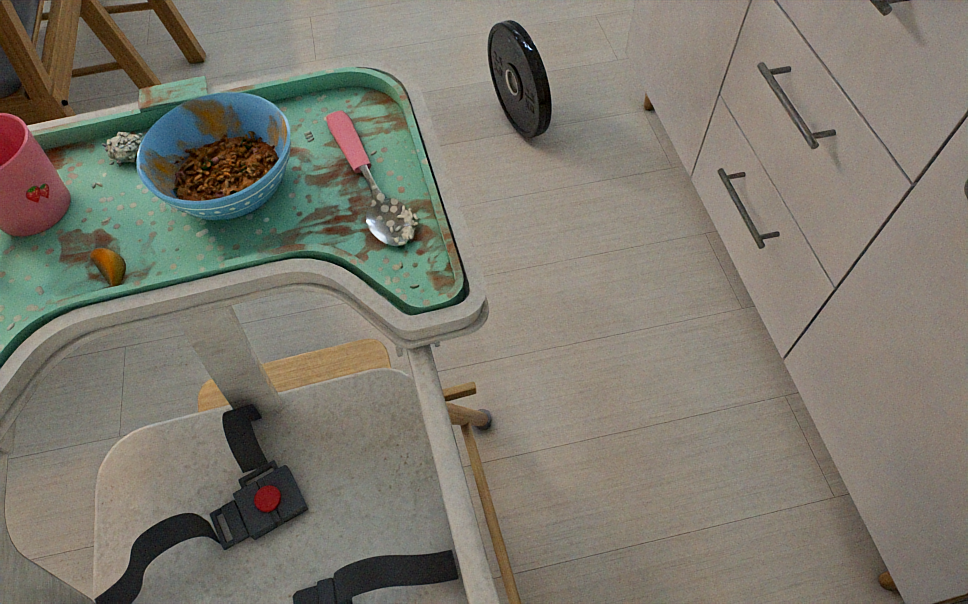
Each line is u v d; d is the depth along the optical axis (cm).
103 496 63.1
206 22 191.4
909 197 79.2
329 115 61.5
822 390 104.9
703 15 118.5
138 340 137.1
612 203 151.7
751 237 117.5
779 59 99.1
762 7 100.7
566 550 113.0
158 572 59.3
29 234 56.0
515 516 116.3
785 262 108.4
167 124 56.4
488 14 188.8
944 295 76.9
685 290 139.0
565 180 155.7
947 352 78.1
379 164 59.2
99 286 53.4
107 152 61.2
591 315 136.7
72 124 60.6
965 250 72.7
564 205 151.8
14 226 54.9
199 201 50.9
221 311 54.8
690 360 130.7
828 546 111.8
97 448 125.2
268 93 63.1
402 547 59.8
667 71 137.6
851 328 94.9
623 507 116.4
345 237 55.1
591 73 174.6
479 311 50.5
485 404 127.3
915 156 77.1
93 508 119.3
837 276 95.7
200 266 51.8
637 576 110.5
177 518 56.3
